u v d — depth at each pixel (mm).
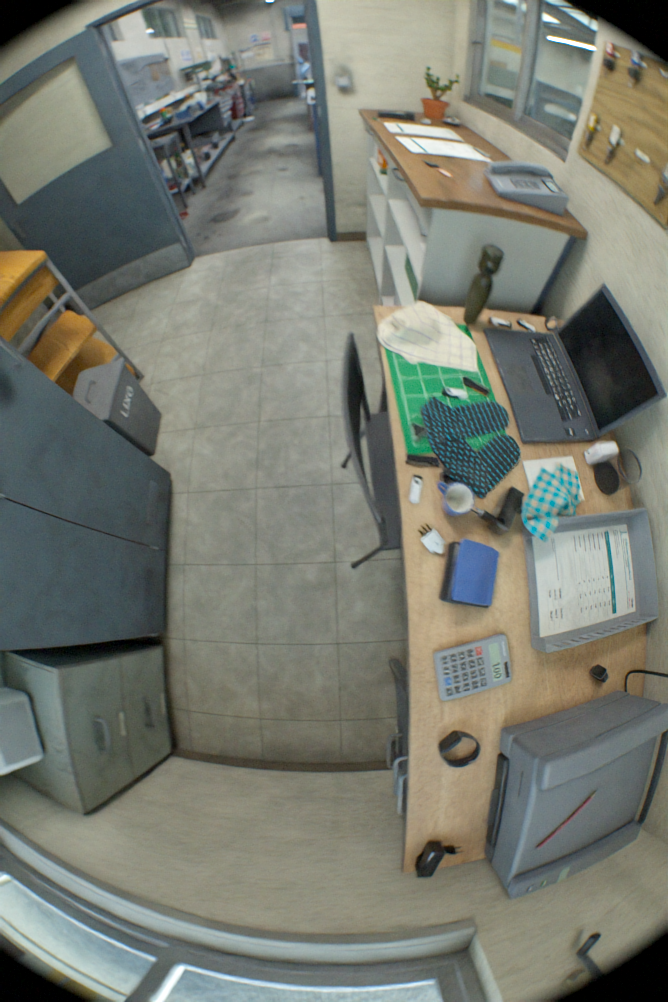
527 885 237
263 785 940
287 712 1205
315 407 1565
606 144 275
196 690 1248
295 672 1252
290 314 1752
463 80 613
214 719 1208
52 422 715
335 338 1676
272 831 659
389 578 1330
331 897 383
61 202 1086
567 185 515
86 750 640
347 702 1203
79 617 776
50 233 1242
